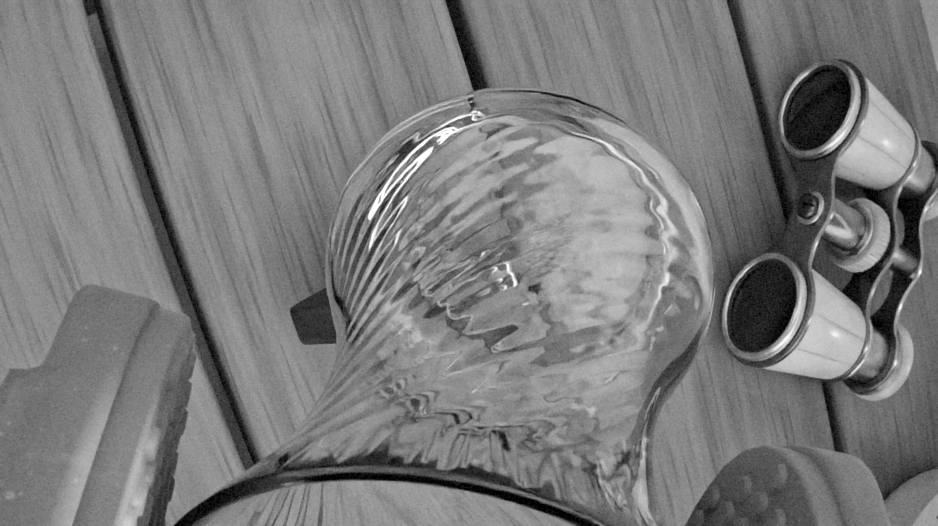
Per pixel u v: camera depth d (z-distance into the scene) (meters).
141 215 0.241
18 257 0.229
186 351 0.090
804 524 0.094
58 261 0.233
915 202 0.326
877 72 0.338
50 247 0.232
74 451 0.072
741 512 0.107
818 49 0.326
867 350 0.307
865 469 0.101
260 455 0.258
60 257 0.233
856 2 0.333
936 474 0.347
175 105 0.243
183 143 0.244
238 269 0.252
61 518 0.067
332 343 0.240
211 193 0.248
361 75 0.262
